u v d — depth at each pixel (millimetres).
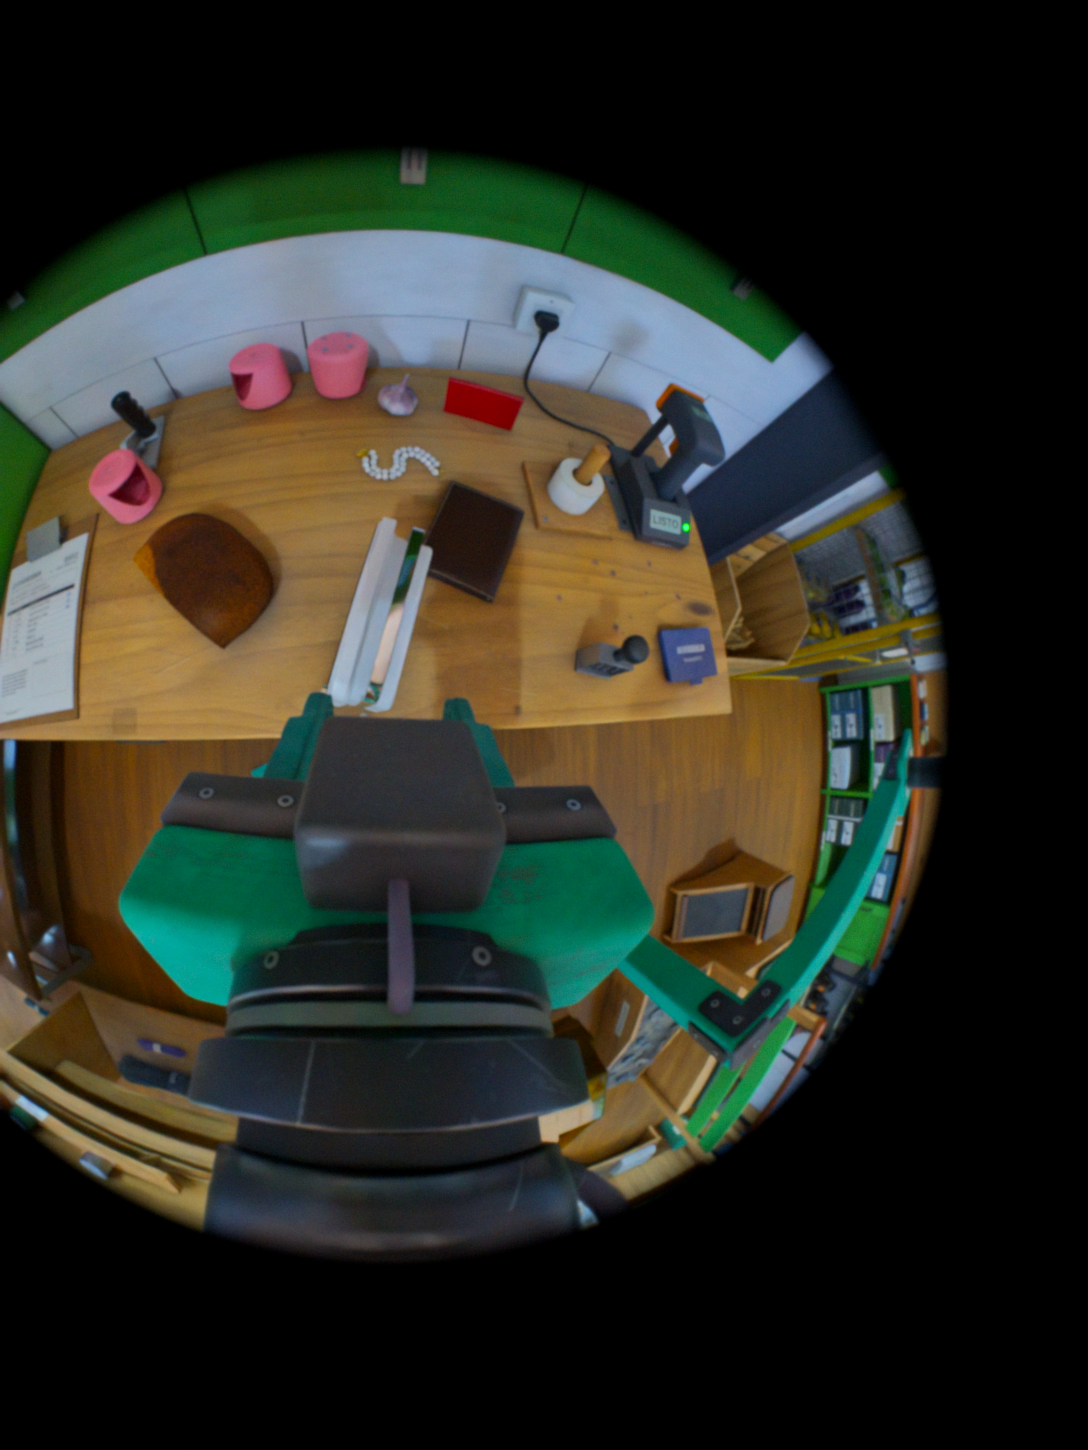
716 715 1299
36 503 433
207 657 415
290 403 448
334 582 424
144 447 425
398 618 287
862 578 690
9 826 1041
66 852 1199
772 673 1128
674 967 178
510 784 117
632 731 1285
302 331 379
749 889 963
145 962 1168
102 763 1238
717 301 166
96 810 1221
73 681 405
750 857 1149
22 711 398
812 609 837
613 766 1273
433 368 460
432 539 416
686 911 1128
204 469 436
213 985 64
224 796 87
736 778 1278
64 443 456
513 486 440
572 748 1276
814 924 106
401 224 190
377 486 436
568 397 462
